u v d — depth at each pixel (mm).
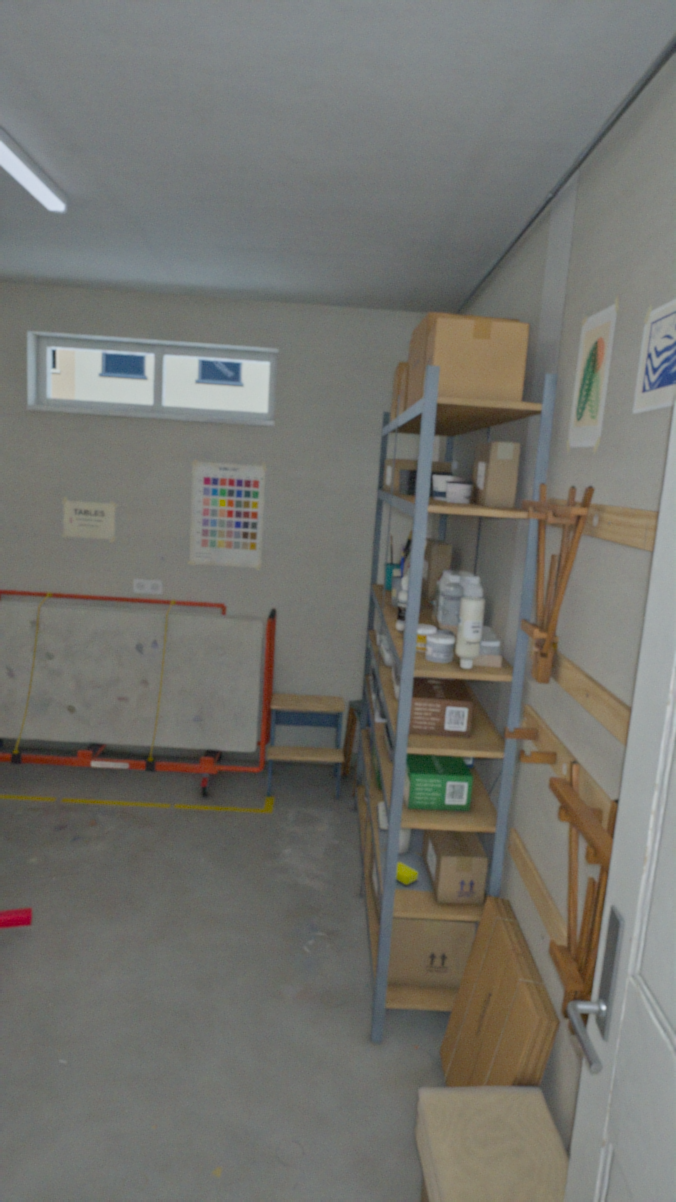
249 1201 1861
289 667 4537
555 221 2242
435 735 2359
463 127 1948
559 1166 1586
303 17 1519
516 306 2666
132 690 4262
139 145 2197
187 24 1570
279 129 2031
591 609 1747
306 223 2797
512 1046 1848
